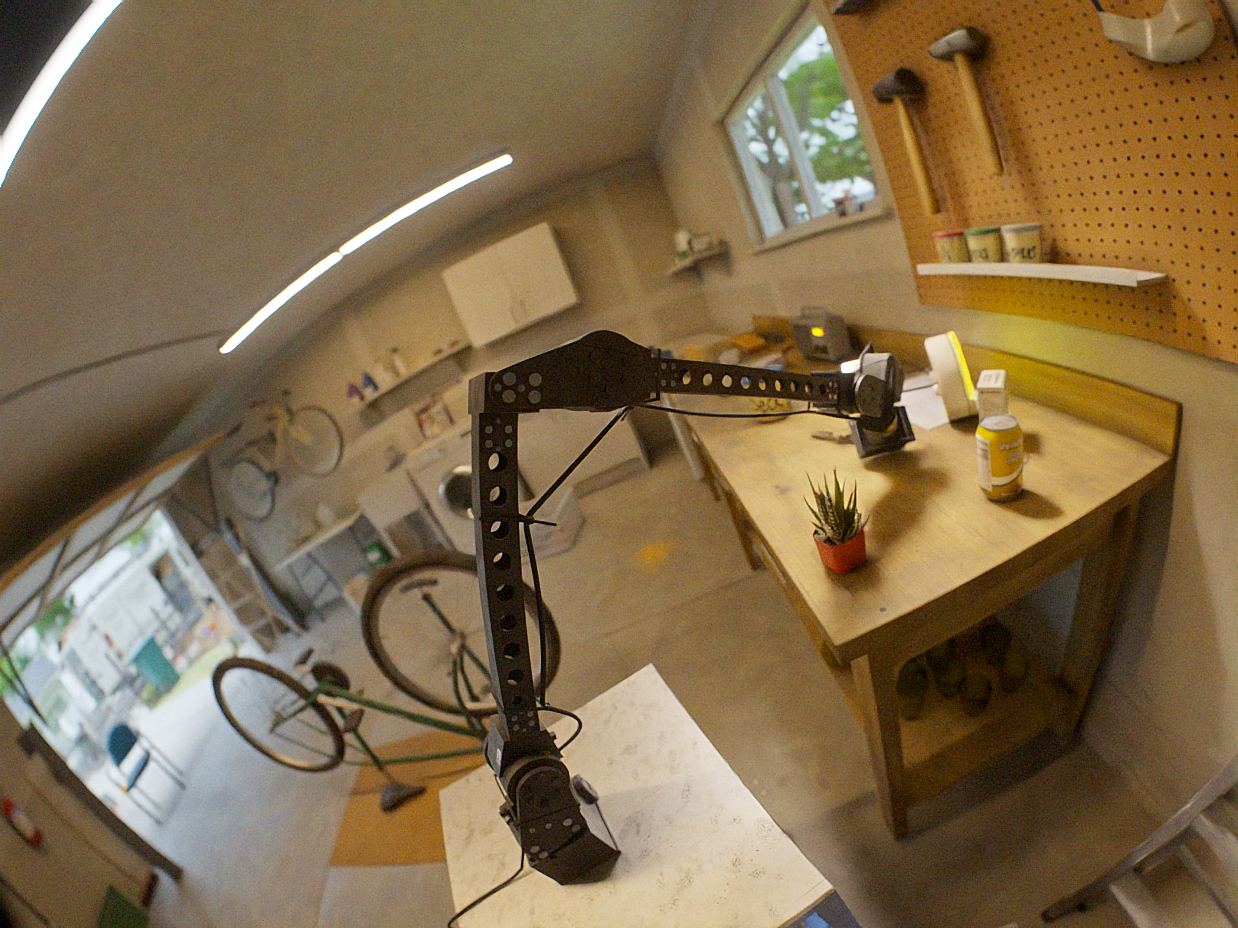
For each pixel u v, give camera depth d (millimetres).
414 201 1883
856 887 913
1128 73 264
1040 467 634
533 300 3119
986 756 896
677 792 503
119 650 4339
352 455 3462
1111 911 590
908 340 1185
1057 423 724
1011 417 564
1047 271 541
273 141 701
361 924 950
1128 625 759
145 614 5522
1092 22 246
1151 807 725
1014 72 423
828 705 1435
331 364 3055
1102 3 209
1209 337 386
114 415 1116
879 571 570
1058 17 282
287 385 2969
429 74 920
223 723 2418
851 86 808
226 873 1061
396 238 2344
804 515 735
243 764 1869
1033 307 705
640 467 3762
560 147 2235
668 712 618
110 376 854
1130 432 603
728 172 1843
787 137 1322
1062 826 829
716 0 987
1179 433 518
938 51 476
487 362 3503
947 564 538
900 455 803
